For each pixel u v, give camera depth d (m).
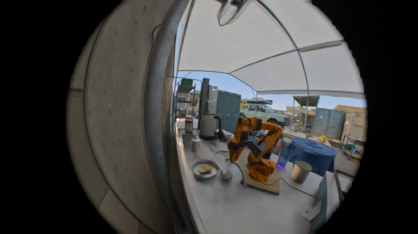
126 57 0.124
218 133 0.701
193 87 1.945
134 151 0.223
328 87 1.287
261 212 0.137
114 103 0.122
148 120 0.201
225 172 0.284
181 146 0.532
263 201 0.174
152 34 0.193
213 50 1.537
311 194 0.131
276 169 0.314
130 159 0.183
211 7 0.498
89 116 0.051
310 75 1.457
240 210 0.154
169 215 0.397
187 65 2.329
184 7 0.156
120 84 0.134
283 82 2.546
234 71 3.169
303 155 0.633
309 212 0.076
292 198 0.151
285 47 1.130
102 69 0.063
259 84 3.623
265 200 0.176
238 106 3.410
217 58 1.965
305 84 1.960
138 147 0.264
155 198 0.291
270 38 0.989
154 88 0.195
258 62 2.152
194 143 0.480
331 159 0.376
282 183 0.233
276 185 0.219
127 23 0.065
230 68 2.918
